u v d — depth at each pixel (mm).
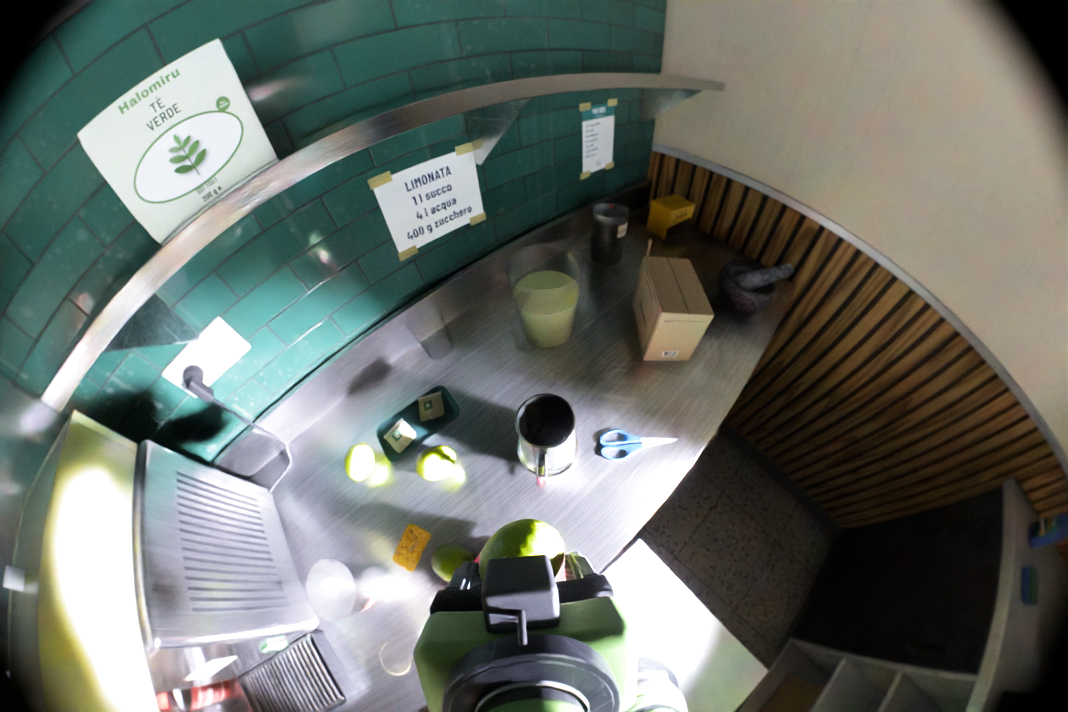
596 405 521
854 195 397
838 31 186
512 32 318
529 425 486
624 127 634
